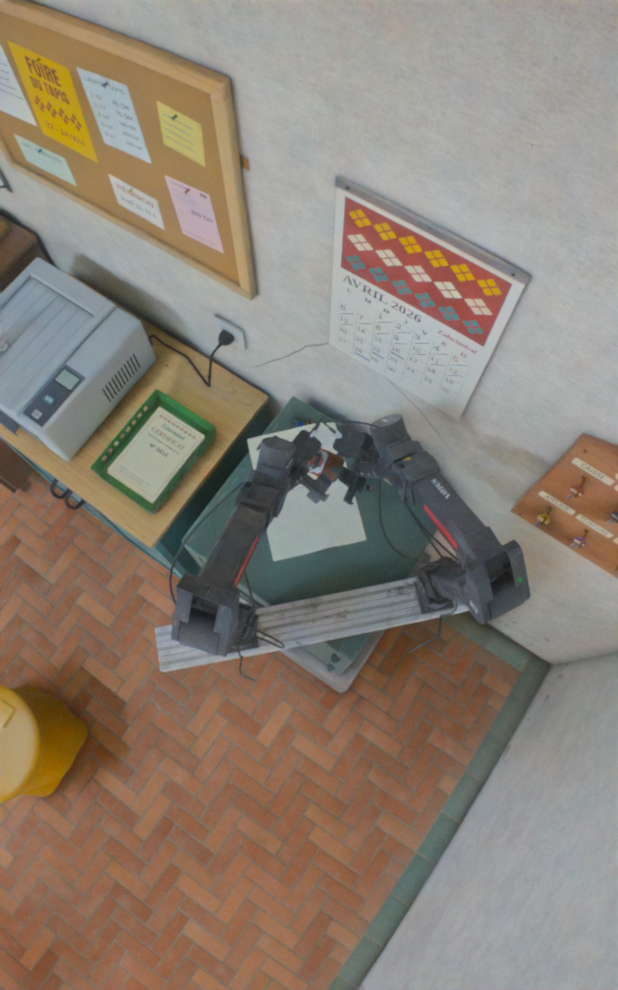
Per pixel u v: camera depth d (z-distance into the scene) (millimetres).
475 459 1303
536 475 1204
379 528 1398
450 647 2221
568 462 1057
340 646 1310
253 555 1377
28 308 1557
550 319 843
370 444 1240
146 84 900
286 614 1303
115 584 2298
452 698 2161
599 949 939
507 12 533
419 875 1961
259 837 2004
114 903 1925
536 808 1555
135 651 2215
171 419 1629
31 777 1720
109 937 1886
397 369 1182
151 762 2085
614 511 1050
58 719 1974
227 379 1684
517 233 755
